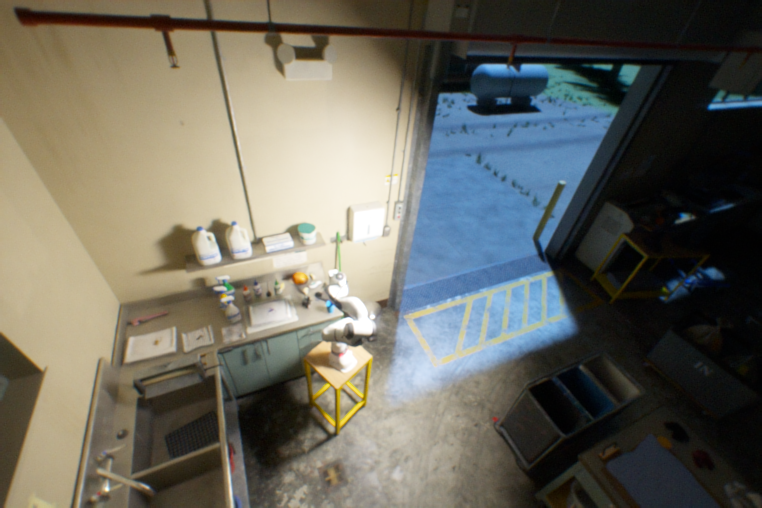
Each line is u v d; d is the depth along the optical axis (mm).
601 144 4169
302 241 2810
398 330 3894
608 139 4081
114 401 2113
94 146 1928
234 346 2563
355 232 2989
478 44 2080
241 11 1821
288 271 3088
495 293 4505
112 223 2228
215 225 2538
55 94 1725
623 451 2242
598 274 4776
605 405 2626
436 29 2050
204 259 2483
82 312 2043
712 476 2176
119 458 1911
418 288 4438
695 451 2287
